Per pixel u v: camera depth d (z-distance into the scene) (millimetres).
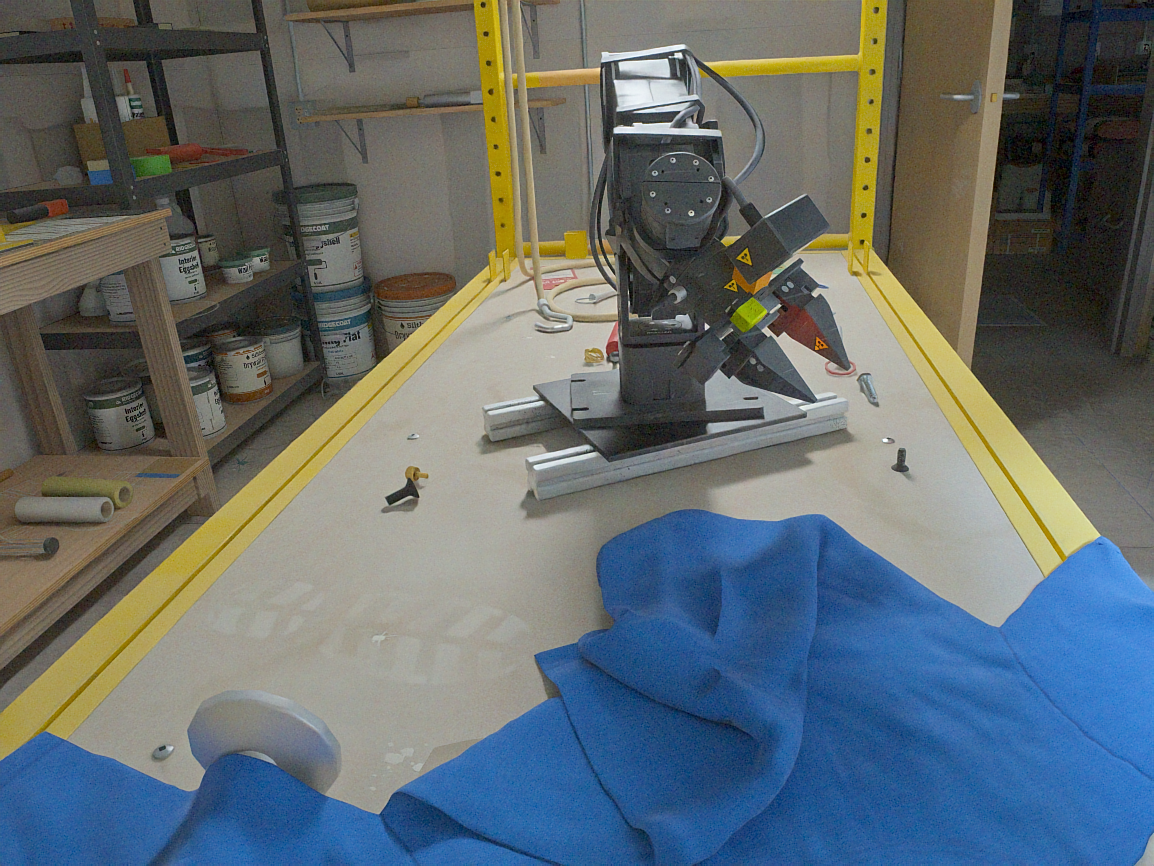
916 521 668
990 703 473
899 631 538
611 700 483
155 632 586
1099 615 534
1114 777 417
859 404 897
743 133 3057
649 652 485
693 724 464
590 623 572
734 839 397
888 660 513
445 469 809
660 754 445
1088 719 456
